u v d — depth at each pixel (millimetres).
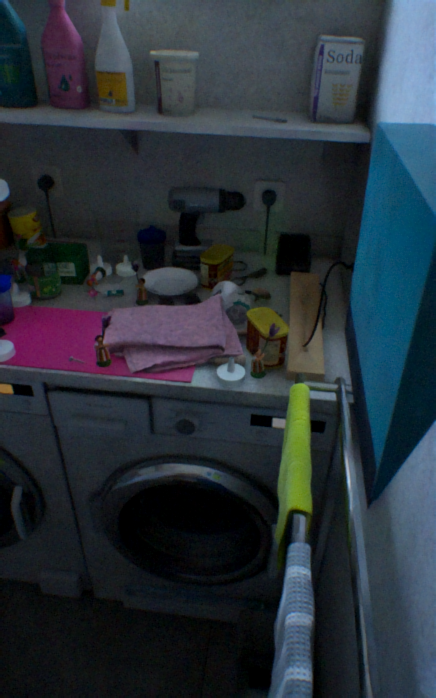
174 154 1333
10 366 971
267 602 1400
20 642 1405
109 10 1063
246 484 1095
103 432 1034
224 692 1317
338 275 1331
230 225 1425
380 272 379
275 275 1321
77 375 956
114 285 1252
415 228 286
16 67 1135
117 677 1340
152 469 1095
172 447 1095
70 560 1431
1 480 1186
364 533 795
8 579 1554
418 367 288
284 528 609
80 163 1378
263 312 1007
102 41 1094
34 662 1364
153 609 1444
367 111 1168
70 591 1467
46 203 1456
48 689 1313
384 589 648
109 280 1270
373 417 366
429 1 691
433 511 496
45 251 1161
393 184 355
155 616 1474
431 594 481
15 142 1367
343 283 1313
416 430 315
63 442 1129
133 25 1179
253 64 1193
